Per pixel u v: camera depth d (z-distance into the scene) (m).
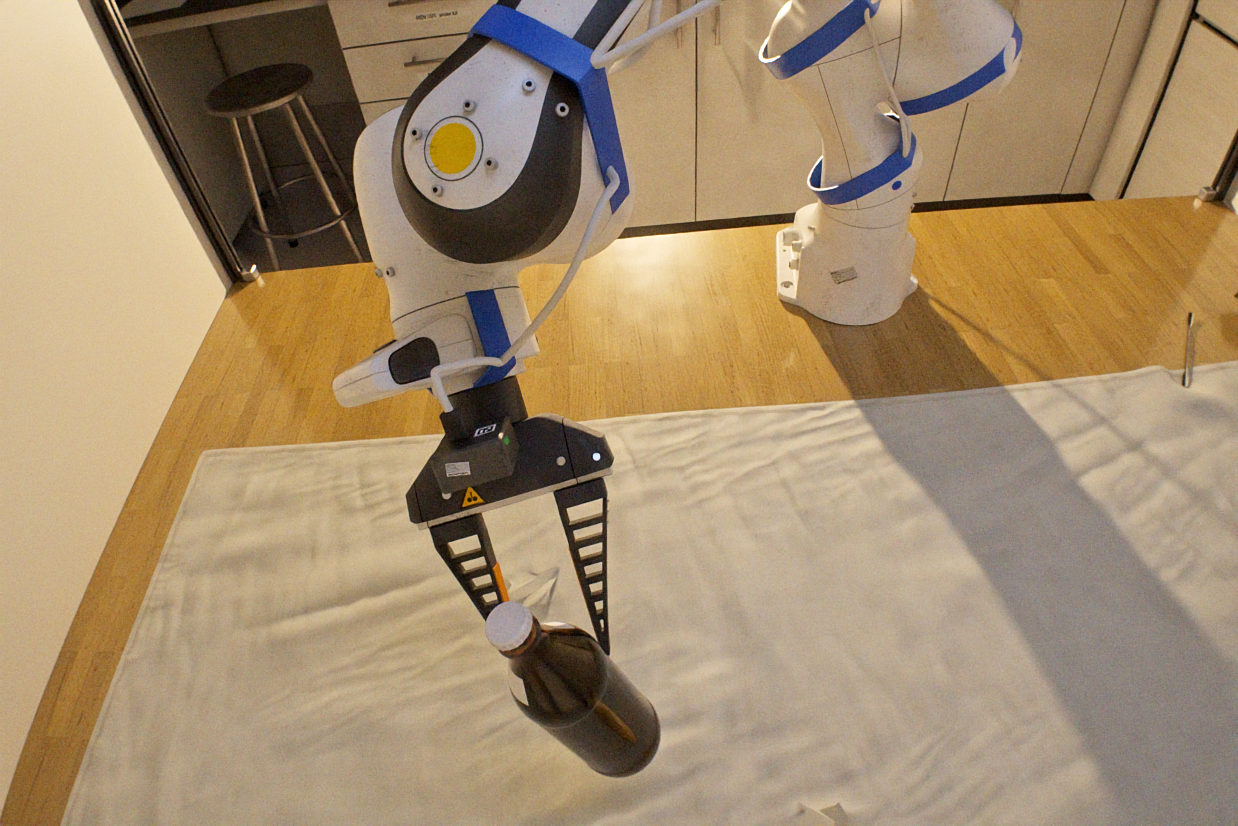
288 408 0.898
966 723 0.563
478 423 0.451
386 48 1.757
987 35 0.650
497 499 0.460
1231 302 0.875
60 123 0.742
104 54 0.820
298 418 0.884
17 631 0.625
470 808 0.555
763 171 2.031
